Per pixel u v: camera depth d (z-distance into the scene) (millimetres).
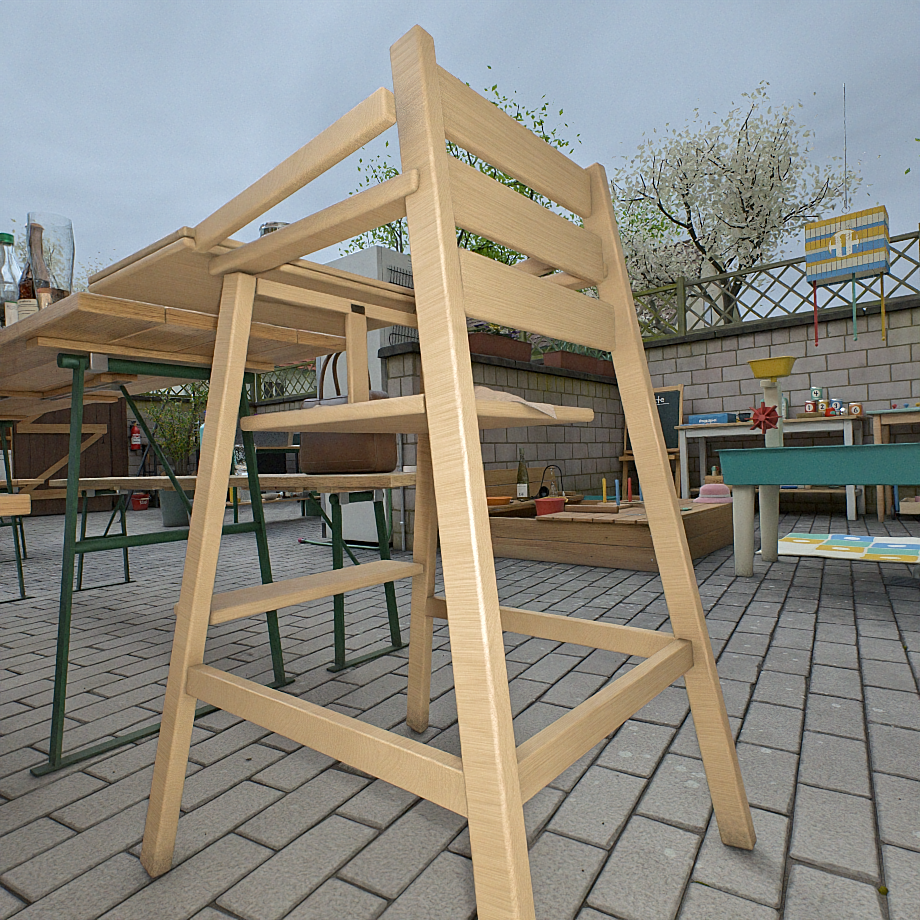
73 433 1116
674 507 789
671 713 1178
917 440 4353
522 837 450
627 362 806
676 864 754
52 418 7424
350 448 1529
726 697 1248
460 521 482
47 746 1144
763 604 1982
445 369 502
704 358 5253
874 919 666
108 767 1052
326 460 1575
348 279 900
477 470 492
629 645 839
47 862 808
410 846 803
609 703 606
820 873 735
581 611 1959
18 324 1058
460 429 488
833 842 790
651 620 1829
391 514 3350
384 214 582
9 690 1449
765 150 7124
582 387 4863
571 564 2805
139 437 8168
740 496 2419
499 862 442
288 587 902
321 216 609
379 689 1349
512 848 440
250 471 1384
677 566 788
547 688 1323
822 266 2918
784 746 1040
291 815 883
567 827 831
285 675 1462
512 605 2067
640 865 753
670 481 795
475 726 462
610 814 858
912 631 1664
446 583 488
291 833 841
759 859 760
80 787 991
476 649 465
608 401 5209
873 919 666
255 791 952
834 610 1889
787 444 4863
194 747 1109
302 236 634
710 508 3030
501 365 3961
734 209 7498
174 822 769
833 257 2890
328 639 1745
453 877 742
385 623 1898
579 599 2121
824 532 3606
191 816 893
